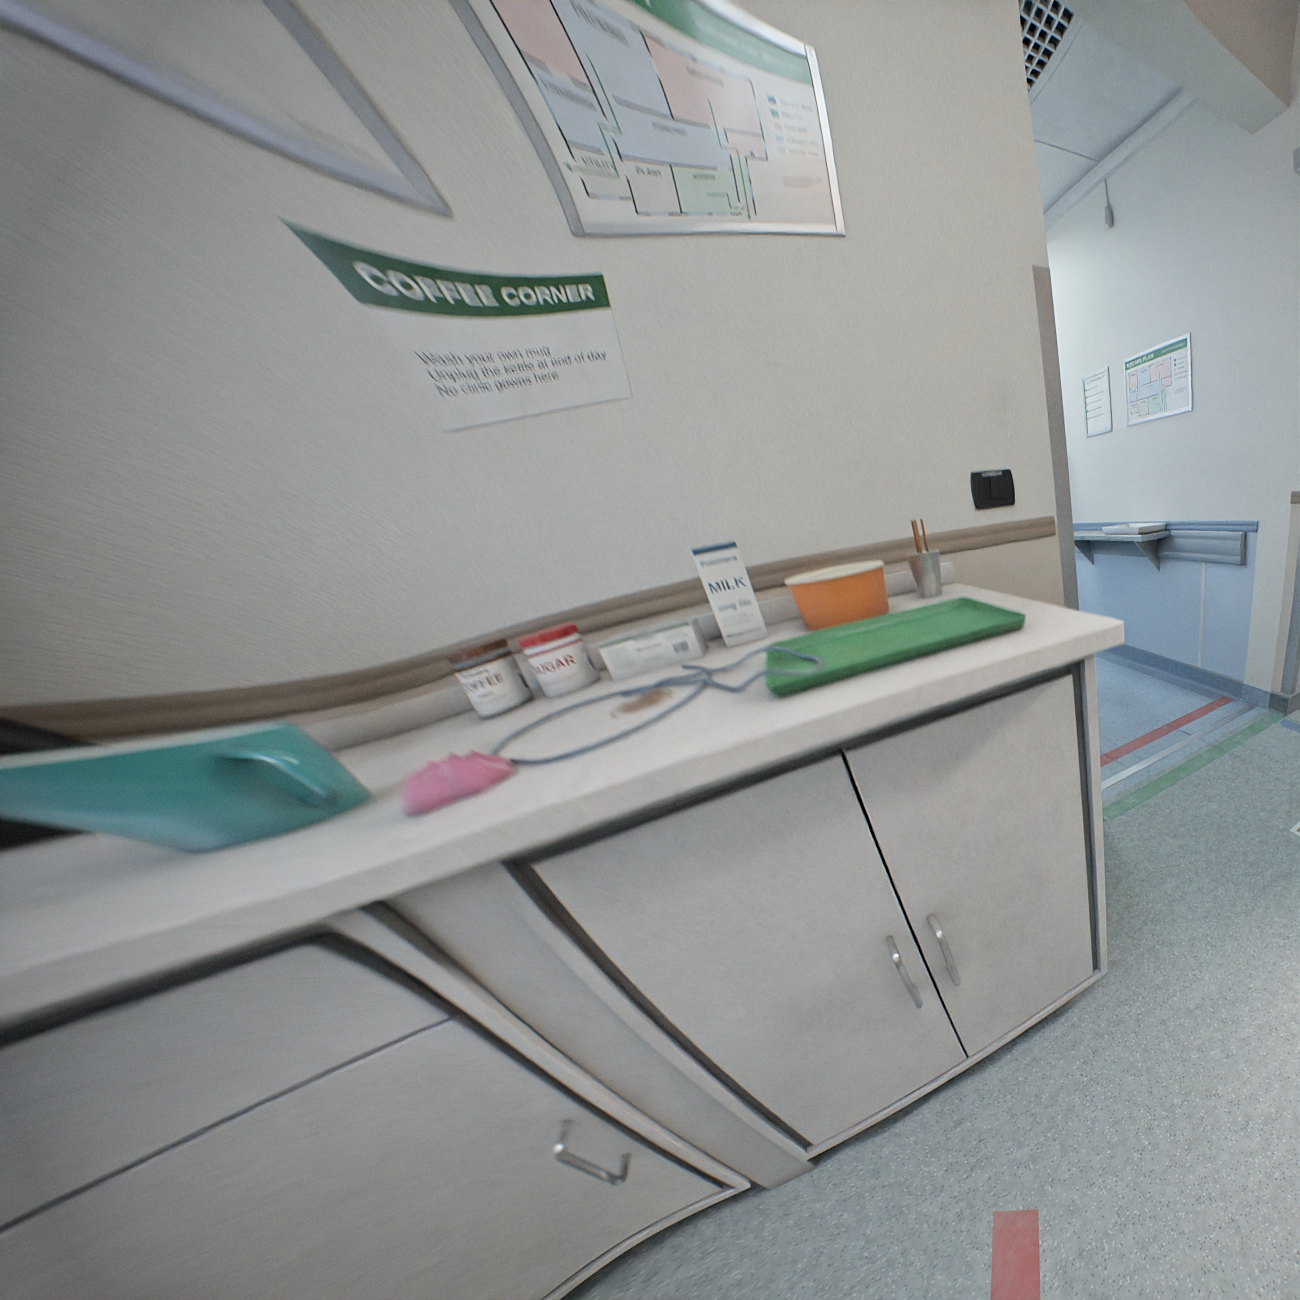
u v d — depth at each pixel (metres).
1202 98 1.010
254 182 0.378
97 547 0.397
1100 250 1.921
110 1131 0.241
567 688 0.575
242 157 0.375
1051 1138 0.704
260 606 0.439
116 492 0.392
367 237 0.403
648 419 0.630
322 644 0.470
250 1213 0.283
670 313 0.588
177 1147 0.255
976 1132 0.724
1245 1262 0.487
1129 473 2.334
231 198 0.377
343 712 0.499
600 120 0.451
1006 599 0.759
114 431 0.384
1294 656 1.858
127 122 0.361
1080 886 0.762
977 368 0.887
